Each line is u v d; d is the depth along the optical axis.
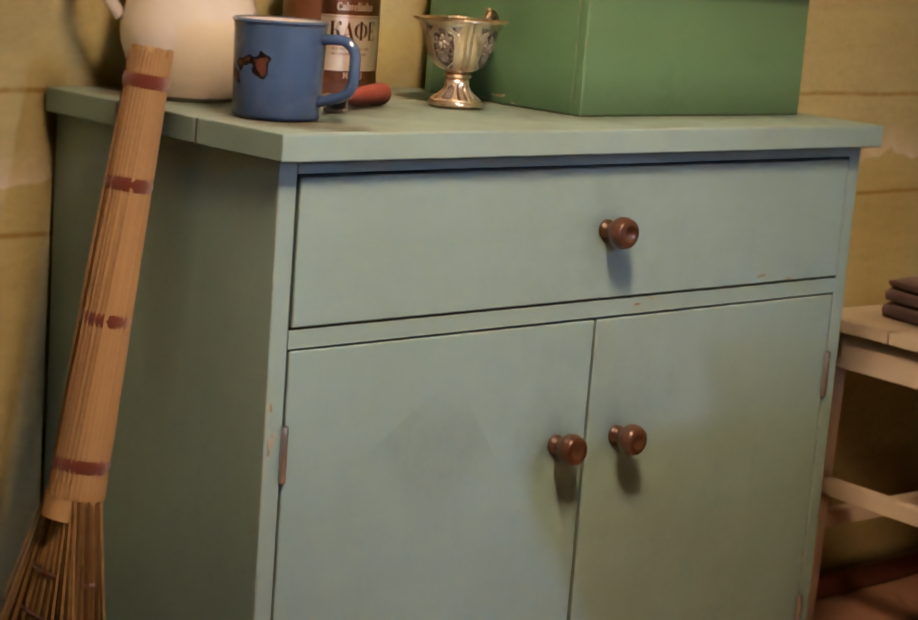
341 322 1.659
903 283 2.553
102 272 1.671
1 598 1.914
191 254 1.691
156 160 1.682
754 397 2.058
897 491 2.917
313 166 1.609
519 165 1.765
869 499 2.550
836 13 2.601
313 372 1.652
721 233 1.968
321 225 1.624
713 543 2.060
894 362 2.502
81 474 1.683
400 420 1.729
